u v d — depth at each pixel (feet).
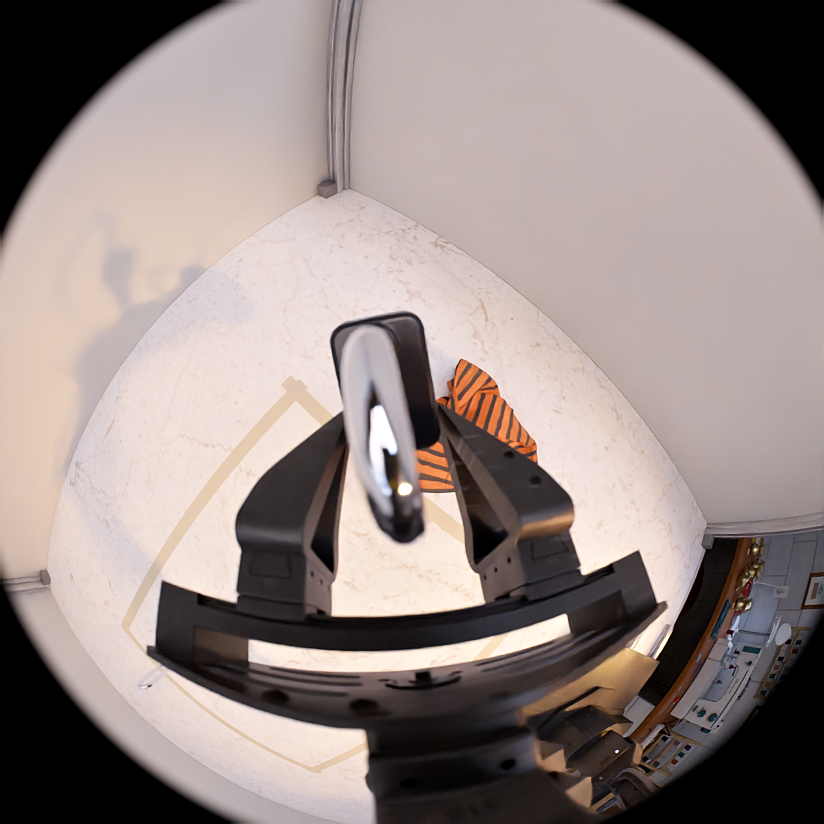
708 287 0.531
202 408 0.903
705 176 0.255
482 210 1.029
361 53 0.428
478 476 0.293
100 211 0.279
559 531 0.221
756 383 0.517
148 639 0.507
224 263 1.083
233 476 0.867
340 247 1.202
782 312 0.266
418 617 0.176
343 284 1.145
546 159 0.640
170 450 0.828
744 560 1.426
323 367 1.034
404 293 1.180
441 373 1.107
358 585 0.849
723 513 1.012
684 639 2.065
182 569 0.708
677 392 0.953
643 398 1.165
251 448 0.907
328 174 1.212
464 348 1.155
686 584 1.047
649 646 0.890
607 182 0.563
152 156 0.320
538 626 0.888
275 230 1.182
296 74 0.440
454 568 0.919
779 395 0.409
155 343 0.915
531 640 0.865
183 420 0.872
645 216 0.558
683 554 1.100
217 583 0.735
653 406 1.139
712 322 0.599
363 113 0.796
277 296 1.080
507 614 0.172
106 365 0.736
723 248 0.380
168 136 0.305
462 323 1.187
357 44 0.372
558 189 0.720
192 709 0.402
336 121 0.816
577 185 0.655
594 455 1.138
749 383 0.554
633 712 1.034
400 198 1.237
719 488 0.974
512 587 0.211
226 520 0.818
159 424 0.840
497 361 1.166
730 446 0.790
